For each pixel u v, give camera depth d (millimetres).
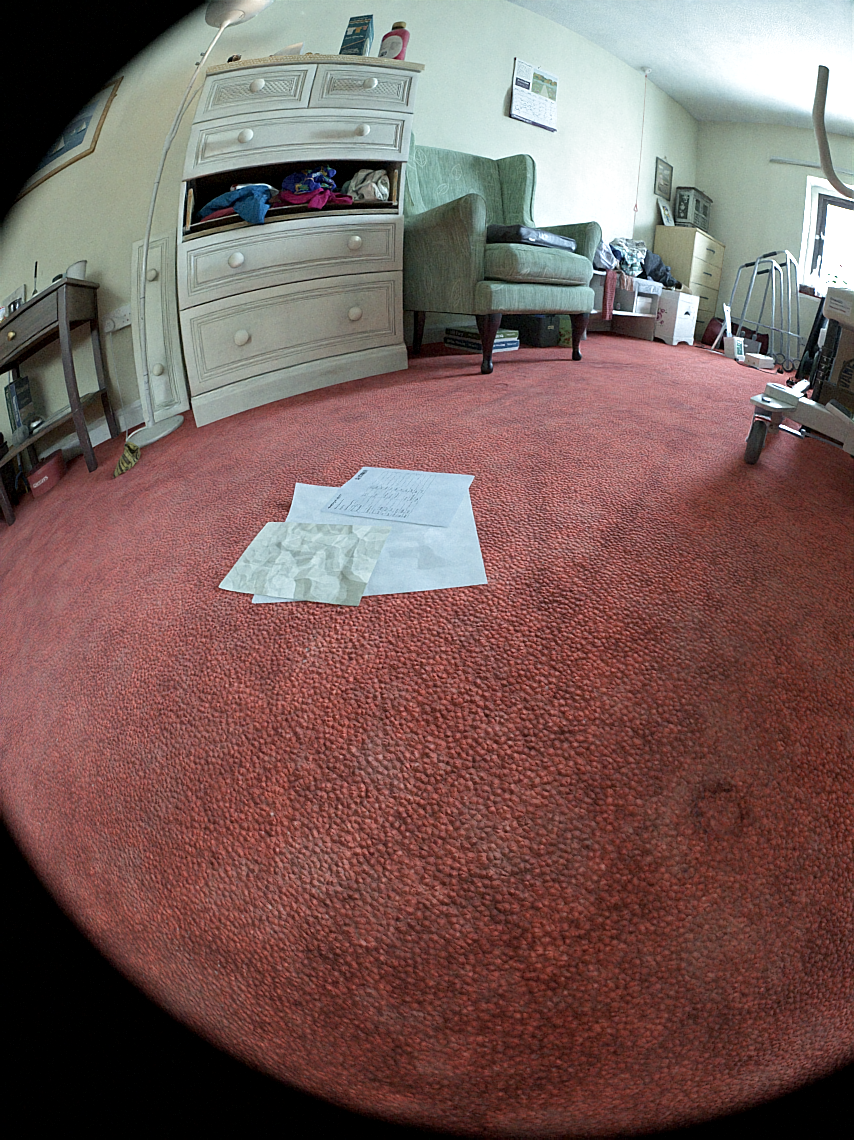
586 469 685
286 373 980
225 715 243
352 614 372
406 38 492
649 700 319
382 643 348
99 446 749
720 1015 75
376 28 522
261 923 106
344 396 1002
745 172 2149
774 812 219
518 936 149
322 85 472
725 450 834
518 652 357
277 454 676
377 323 1130
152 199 394
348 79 506
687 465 740
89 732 149
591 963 132
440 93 1000
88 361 608
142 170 353
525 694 319
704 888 175
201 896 98
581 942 146
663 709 311
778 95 1197
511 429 820
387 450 703
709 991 98
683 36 856
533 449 740
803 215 2033
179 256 537
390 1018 73
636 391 1186
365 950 119
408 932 140
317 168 709
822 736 272
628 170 2005
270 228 702
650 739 286
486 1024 84
